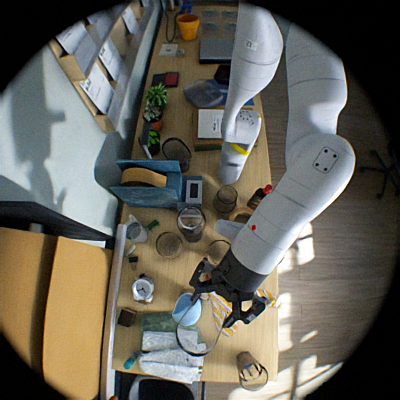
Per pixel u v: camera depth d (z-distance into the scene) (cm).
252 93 37.7
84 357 29.7
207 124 82.0
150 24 108.2
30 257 23.0
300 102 19.9
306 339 134.1
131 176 61.7
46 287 23.9
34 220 26.6
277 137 188.4
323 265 149.6
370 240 151.6
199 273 34.8
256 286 29.2
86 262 31.6
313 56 16.9
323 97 18.0
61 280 25.2
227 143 61.8
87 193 59.0
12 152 31.9
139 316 66.8
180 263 71.4
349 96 201.7
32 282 22.6
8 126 30.1
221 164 70.0
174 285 69.2
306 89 18.7
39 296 22.9
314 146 19.1
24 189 35.6
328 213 162.0
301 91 19.2
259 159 81.9
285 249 26.1
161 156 85.7
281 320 140.2
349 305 138.0
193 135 82.1
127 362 54.0
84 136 55.4
